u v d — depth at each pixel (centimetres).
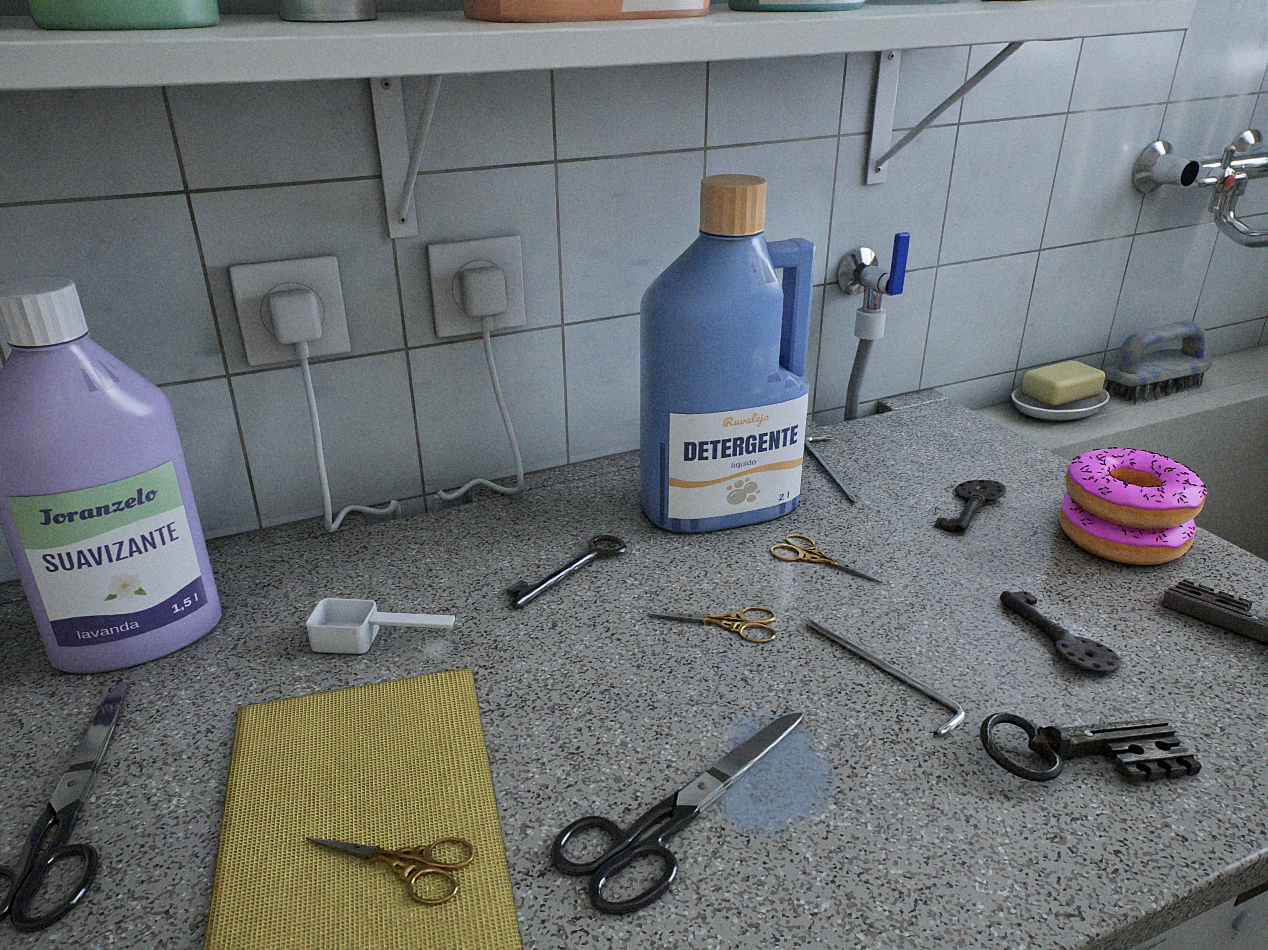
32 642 75.1
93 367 64.2
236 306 79.7
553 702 68.4
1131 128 113.4
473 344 90.5
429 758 63.4
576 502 93.6
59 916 53.5
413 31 56.6
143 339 78.6
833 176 99.3
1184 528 82.5
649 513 89.4
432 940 51.8
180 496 70.3
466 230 85.7
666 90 88.0
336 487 90.9
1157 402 123.5
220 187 76.3
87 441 64.3
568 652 73.3
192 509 72.1
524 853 57.0
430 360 89.4
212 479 85.7
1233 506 133.1
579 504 93.2
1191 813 59.6
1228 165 108.9
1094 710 67.5
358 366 86.8
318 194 79.4
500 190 85.5
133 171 73.5
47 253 73.4
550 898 54.3
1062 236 116.2
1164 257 125.1
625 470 99.4
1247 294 135.2
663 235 94.0
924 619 76.7
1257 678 70.5
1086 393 118.3
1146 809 59.8
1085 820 59.0
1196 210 123.8
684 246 95.5
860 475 98.1
